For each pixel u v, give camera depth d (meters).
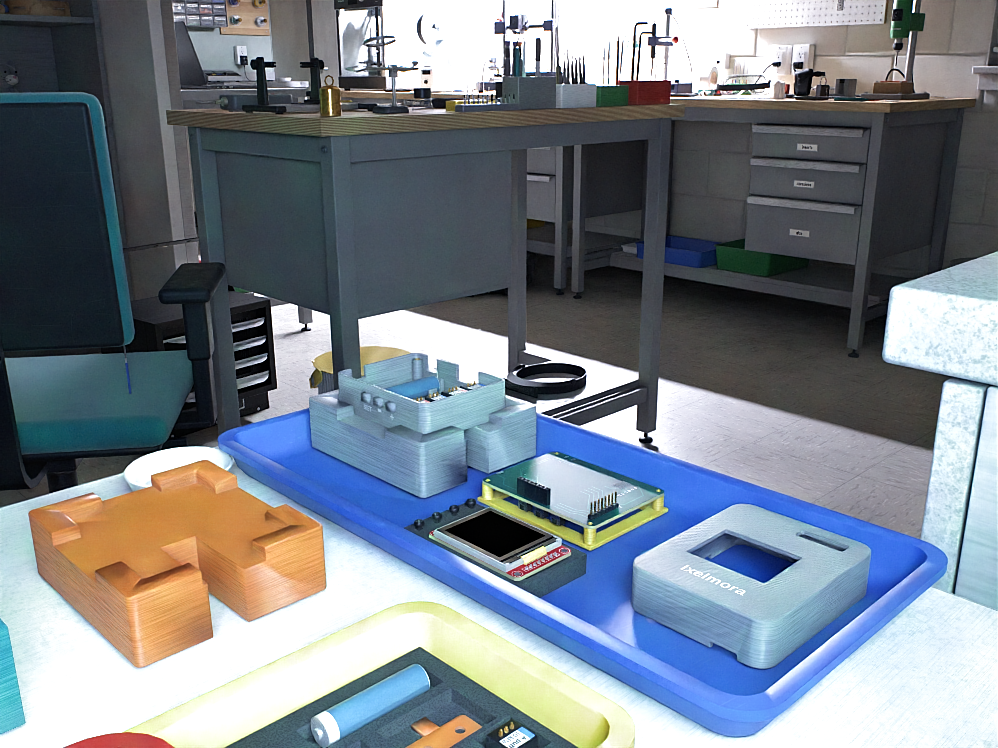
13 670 0.324
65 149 1.319
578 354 3.408
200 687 0.353
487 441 0.521
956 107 3.408
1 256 1.360
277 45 6.645
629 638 0.377
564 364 2.593
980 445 0.433
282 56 6.631
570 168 4.230
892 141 3.272
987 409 0.428
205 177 2.062
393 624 0.360
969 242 3.639
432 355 3.400
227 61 6.496
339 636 0.349
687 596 0.371
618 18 4.564
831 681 0.355
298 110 1.883
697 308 4.066
